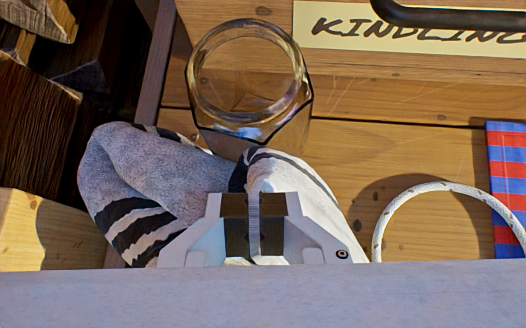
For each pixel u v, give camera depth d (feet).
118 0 1.329
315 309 0.271
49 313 0.270
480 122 0.984
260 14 0.836
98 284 0.293
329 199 0.672
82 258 0.902
